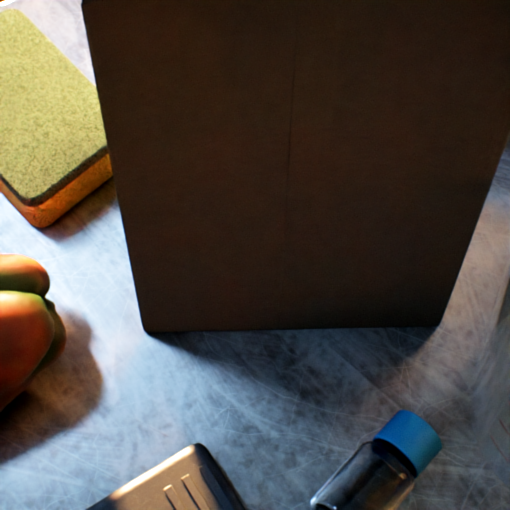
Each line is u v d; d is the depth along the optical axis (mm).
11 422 594
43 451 589
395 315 597
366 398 598
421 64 410
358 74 416
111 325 612
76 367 604
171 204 488
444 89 422
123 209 486
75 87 626
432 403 598
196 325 603
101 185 641
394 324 607
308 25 391
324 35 396
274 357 606
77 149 613
